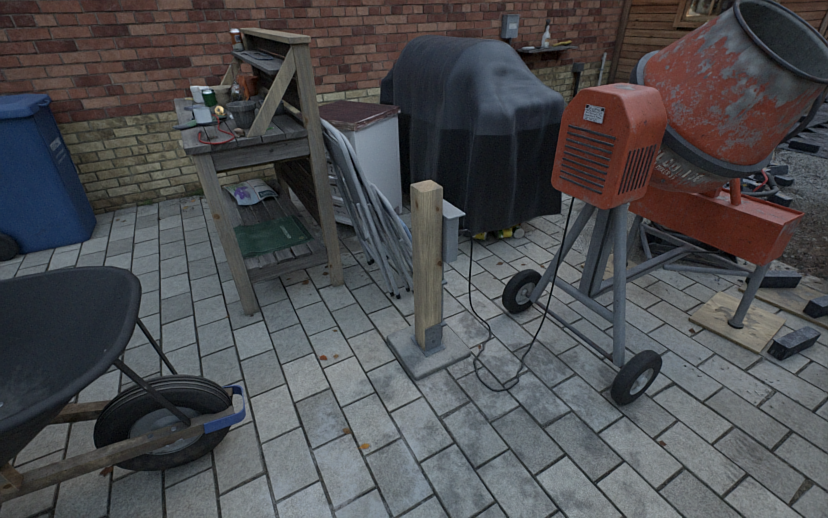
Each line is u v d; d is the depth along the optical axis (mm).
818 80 1111
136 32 2833
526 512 1261
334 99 3733
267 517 1265
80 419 1283
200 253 2658
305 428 1531
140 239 2837
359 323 2031
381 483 1349
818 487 1310
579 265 2437
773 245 1633
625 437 1471
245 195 2652
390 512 1274
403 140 2891
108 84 2894
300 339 1946
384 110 2588
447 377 1726
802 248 2541
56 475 1102
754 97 1174
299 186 2539
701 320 1971
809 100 1187
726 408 1565
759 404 1583
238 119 1797
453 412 1582
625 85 1237
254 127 1700
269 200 2705
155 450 1255
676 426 1503
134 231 2954
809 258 2440
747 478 1336
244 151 1728
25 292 1227
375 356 1840
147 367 1812
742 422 1512
